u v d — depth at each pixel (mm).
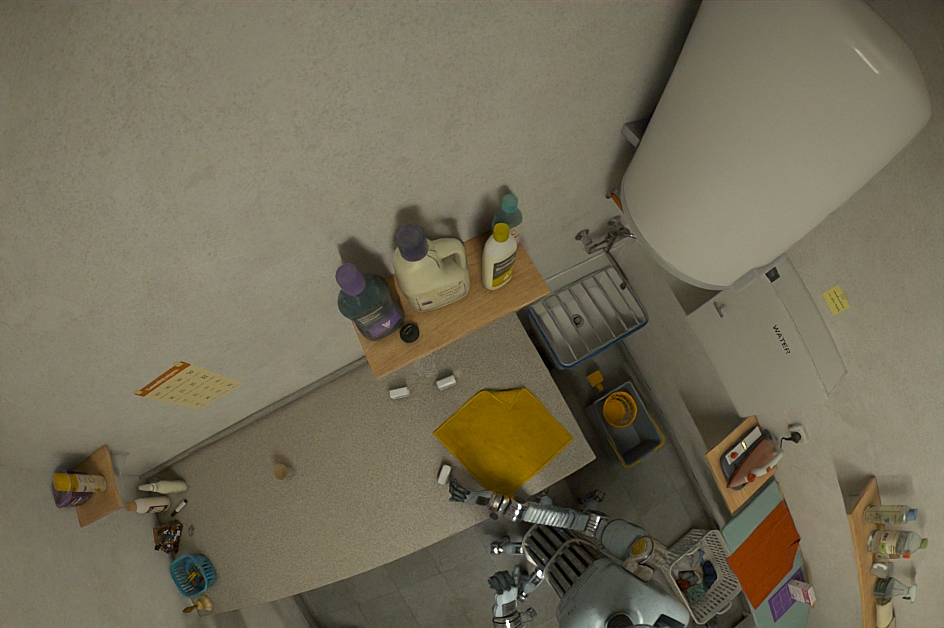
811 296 819
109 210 304
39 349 340
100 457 724
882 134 223
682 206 610
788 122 324
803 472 1041
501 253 720
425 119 510
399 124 495
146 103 236
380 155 535
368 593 1817
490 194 785
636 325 1619
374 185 591
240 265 574
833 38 179
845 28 155
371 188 594
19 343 287
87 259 327
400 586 1839
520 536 1937
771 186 427
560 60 495
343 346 1125
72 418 544
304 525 1138
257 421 1246
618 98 642
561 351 1800
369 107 439
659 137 591
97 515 662
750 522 1134
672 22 462
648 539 896
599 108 653
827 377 746
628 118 722
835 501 869
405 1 309
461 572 1872
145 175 311
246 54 272
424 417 1261
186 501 1127
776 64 277
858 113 227
